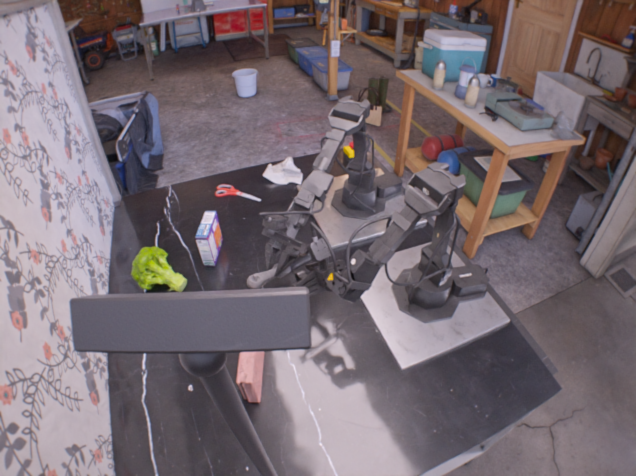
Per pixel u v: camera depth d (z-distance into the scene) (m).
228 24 6.388
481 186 2.241
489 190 1.959
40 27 0.829
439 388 0.889
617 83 2.510
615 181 1.904
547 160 3.048
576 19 2.659
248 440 0.293
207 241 1.114
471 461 1.370
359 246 1.265
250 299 0.170
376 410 0.851
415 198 0.777
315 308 1.076
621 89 2.403
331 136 1.042
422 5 4.852
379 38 5.495
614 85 2.544
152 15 4.820
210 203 1.438
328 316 1.056
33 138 0.737
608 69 2.547
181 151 3.288
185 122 3.753
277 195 1.474
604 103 2.303
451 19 3.764
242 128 3.602
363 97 4.212
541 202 2.241
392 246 0.792
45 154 0.801
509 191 2.071
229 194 1.471
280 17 6.773
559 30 2.898
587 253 2.185
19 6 0.670
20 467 0.422
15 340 0.512
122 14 5.930
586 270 2.215
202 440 0.787
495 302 1.068
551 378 0.886
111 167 2.566
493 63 3.962
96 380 0.808
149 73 5.205
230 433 0.804
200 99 4.227
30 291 0.608
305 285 0.902
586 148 2.930
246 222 1.354
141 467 0.724
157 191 1.503
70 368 0.690
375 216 1.359
